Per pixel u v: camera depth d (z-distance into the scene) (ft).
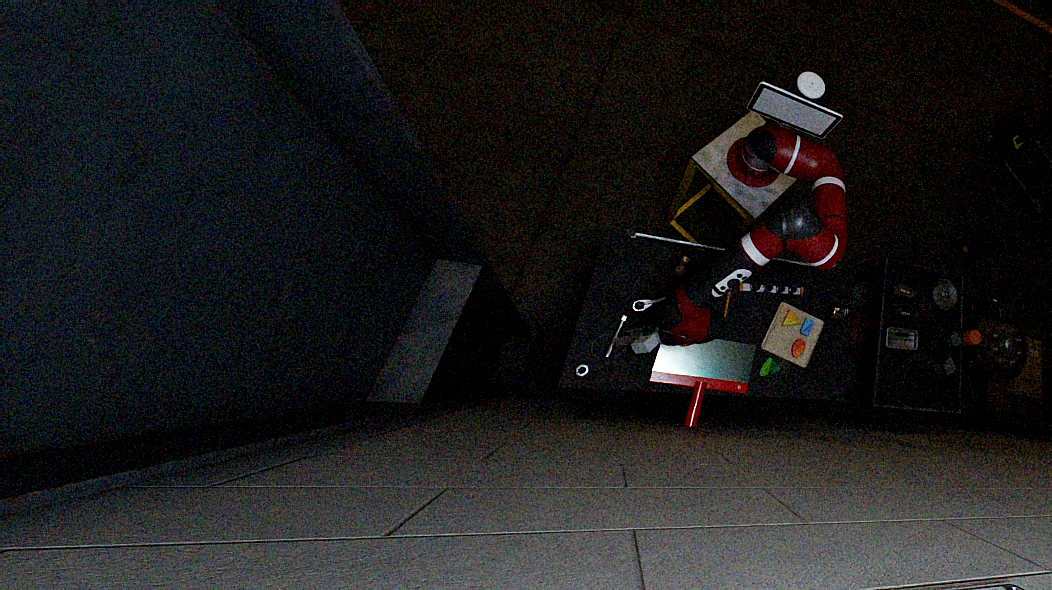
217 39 1.470
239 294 1.857
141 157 1.362
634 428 4.283
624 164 8.216
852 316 8.243
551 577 1.202
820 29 11.405
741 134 5.883
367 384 3.108
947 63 13.308
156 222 1.460
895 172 11.123
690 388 4.795
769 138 4.741
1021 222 12.700
